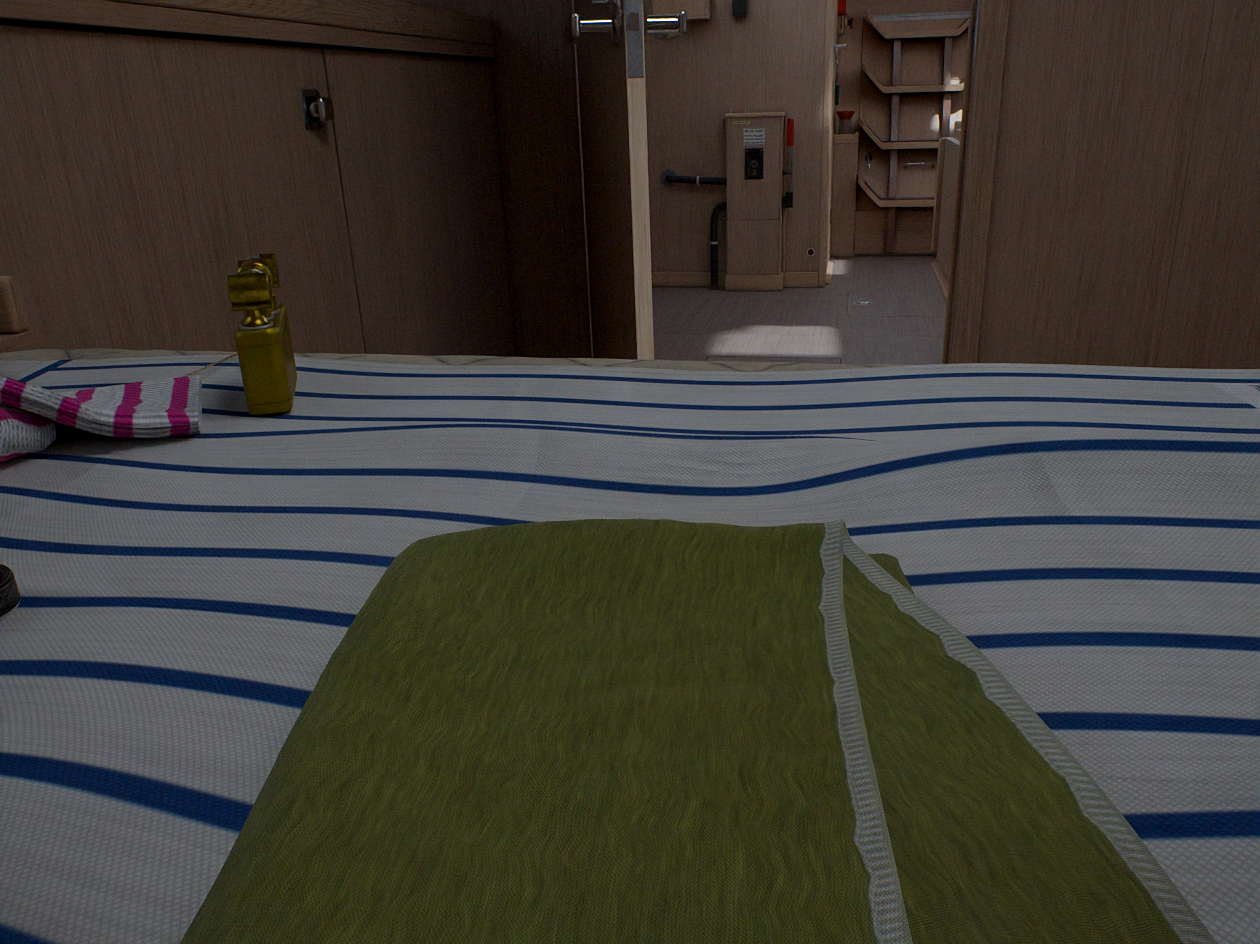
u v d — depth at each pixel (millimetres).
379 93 1155
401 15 1185
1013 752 156
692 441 301
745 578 216
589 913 128
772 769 156
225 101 873
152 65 781
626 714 169
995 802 147
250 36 892
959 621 211
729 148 4152
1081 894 132
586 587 209
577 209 1563
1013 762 154
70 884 147
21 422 323
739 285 4348
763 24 4029
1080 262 1444
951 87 4997
